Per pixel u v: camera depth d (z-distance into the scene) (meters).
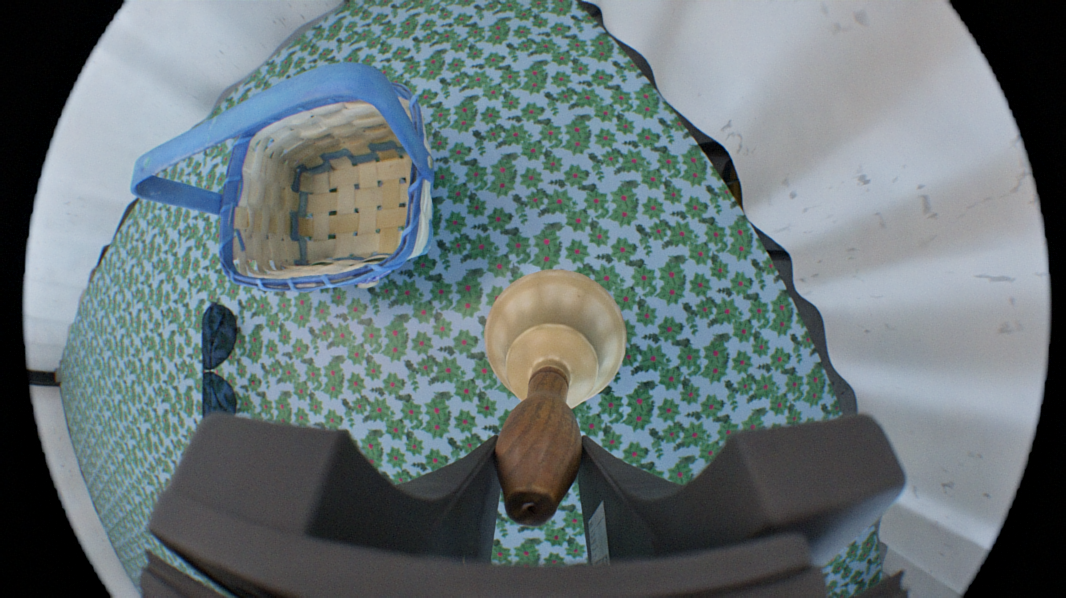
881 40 0.124
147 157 0.166
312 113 0.299
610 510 0.084
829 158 0.214
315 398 0.387
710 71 0.287
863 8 0.121
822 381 0.347
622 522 0.073
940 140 0.119
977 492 0.139
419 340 0.382
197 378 0.404
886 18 0.110
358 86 0.162
